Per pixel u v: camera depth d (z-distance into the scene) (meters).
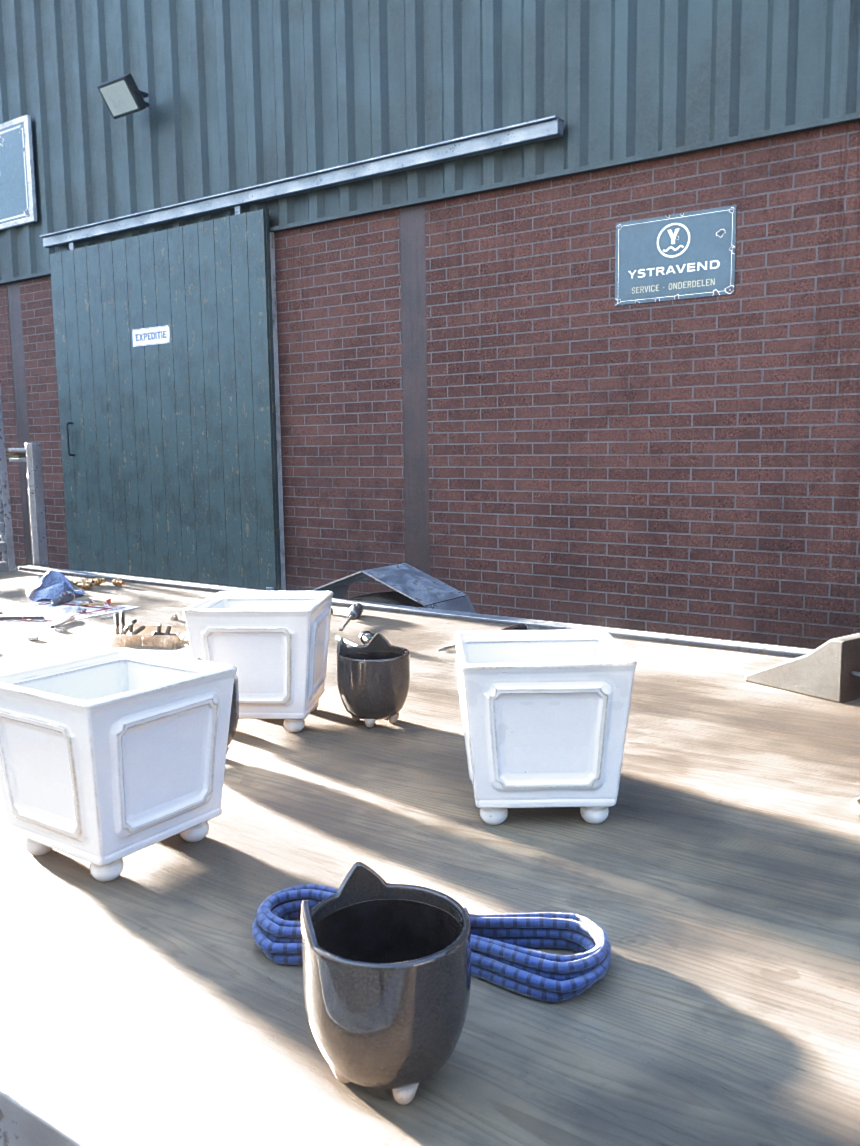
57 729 0.972
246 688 1.506
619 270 4.757
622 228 4.723
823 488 4.321
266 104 5.963
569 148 4.805
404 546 5.729
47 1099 0.655
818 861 1.036
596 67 4.709
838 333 4.213
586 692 1.095
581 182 4.825
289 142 5.875
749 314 4.423
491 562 5.387
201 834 1.106
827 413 4.275
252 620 1.480
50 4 7.011
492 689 1.096
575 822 1.152
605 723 1.102
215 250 6.223
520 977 0.790
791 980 0.809
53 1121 0.634
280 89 5.844
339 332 5.834
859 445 4.214
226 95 6.111
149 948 0.874
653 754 1.398
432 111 5.277
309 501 6.130
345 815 1.183
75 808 0.983
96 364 7.061
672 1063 0.703
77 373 7.204
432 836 1.116
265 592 1.670
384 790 1.267
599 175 4.766
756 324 4.410
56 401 7.564
